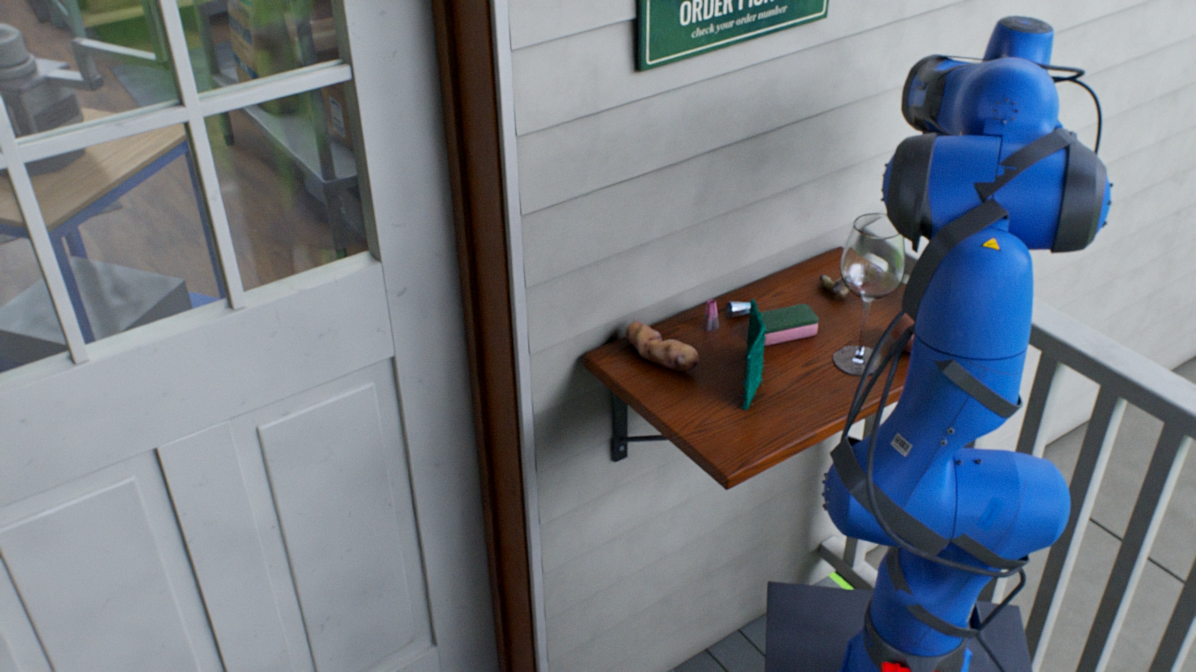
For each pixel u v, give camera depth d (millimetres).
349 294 1579
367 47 1417
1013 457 1199
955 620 1268
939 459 1147
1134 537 1720
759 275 1880
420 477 1828
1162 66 2309
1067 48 2082
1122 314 2764
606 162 1563
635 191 1626
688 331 1753
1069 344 1679
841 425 1584
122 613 1621
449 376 1760
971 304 1078
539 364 1681
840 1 1679
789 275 1879
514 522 1871
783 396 1620
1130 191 2475
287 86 1388
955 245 1089
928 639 1280
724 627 2362
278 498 1686
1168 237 2700
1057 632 2380
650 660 2259
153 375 1463
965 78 1275
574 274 1636
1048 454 2835
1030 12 1962
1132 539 1724
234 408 1559
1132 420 2937
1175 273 2817
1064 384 2760
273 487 1671
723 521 2163
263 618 1777
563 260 1602
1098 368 1649
